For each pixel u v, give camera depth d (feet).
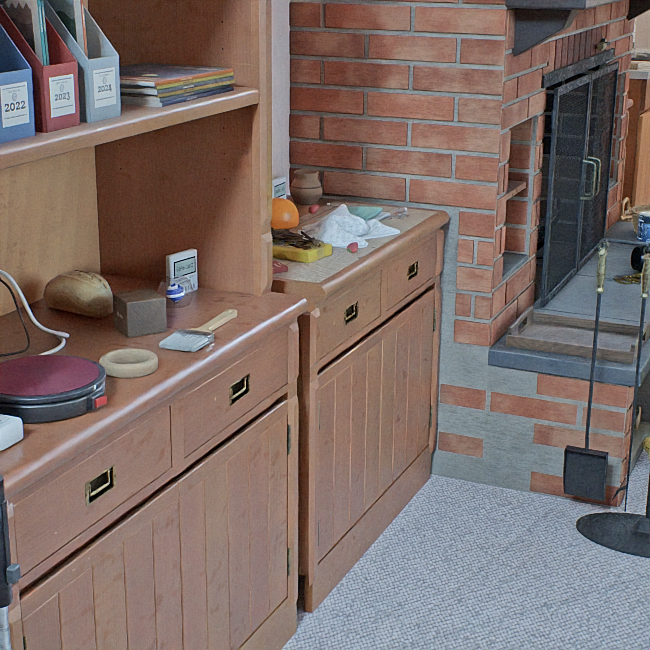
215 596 7.597
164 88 6.873
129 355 6.808
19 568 3.403
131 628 6.697
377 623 9.005
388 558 9.939
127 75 7.062
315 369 8.561
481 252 10.650
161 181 8.158
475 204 10.554
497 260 10.724
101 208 8.415
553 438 10.879
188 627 7.318
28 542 5.712
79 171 8.179
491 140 10.346
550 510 10.790
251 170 7.859
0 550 3.365
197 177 8.036
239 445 7.623
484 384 11.013
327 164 11.022
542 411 10.854
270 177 7.894
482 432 11.153
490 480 11.254
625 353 10.519
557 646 8.736
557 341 10.769
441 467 11.425
